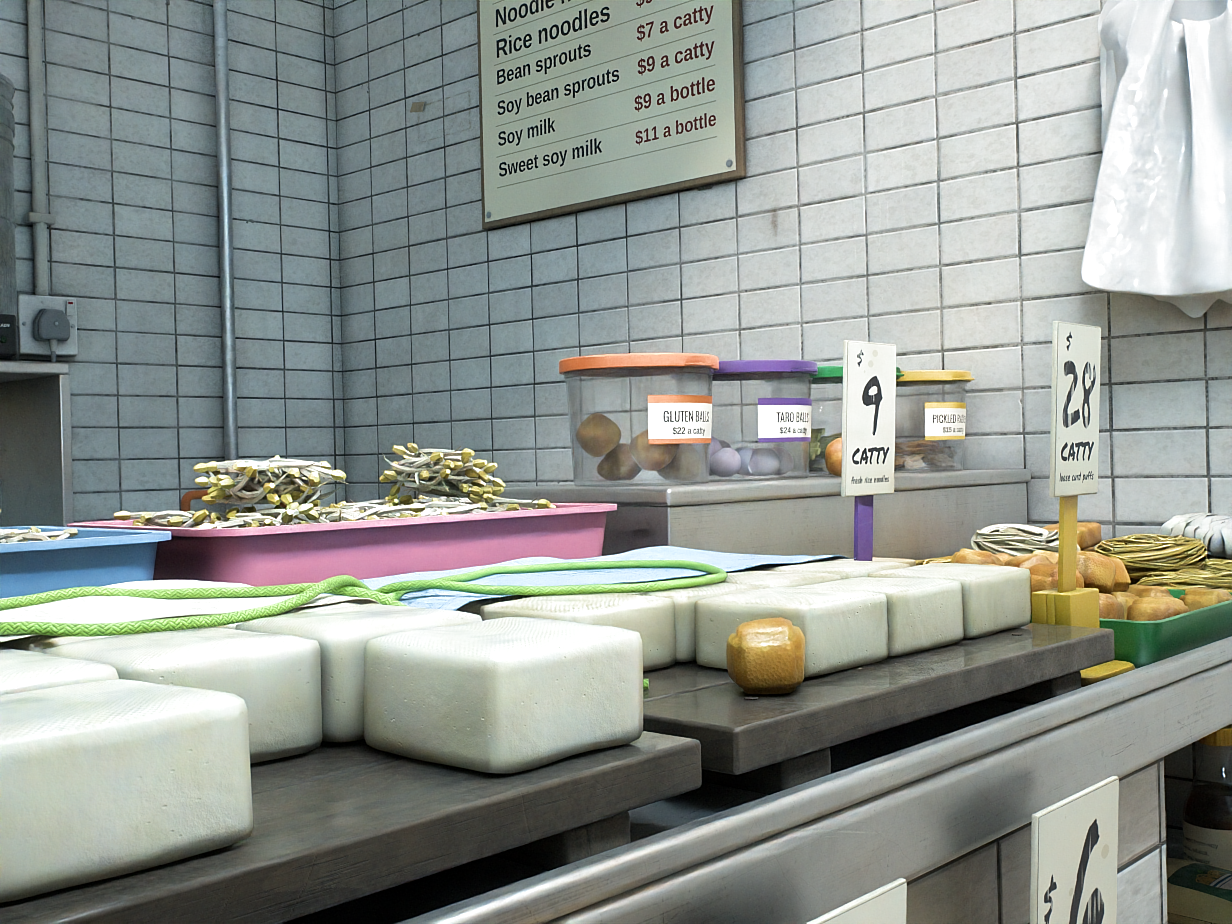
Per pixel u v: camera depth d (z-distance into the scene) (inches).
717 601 24.13
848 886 19.47
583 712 17.41
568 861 16.64
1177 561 41.02
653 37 72.07
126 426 81.28
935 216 61.17
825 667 23.15
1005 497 56.09
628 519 41.13
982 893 24.09
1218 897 42.63
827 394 65.41
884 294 63.09
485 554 34.65
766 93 67.59
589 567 30.21
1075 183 56.59
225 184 85.04
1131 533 55.24
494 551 34.88
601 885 15.62
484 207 81.79
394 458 89.19
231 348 85.12
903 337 62.43
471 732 16.55
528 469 80.22
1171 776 51.96
